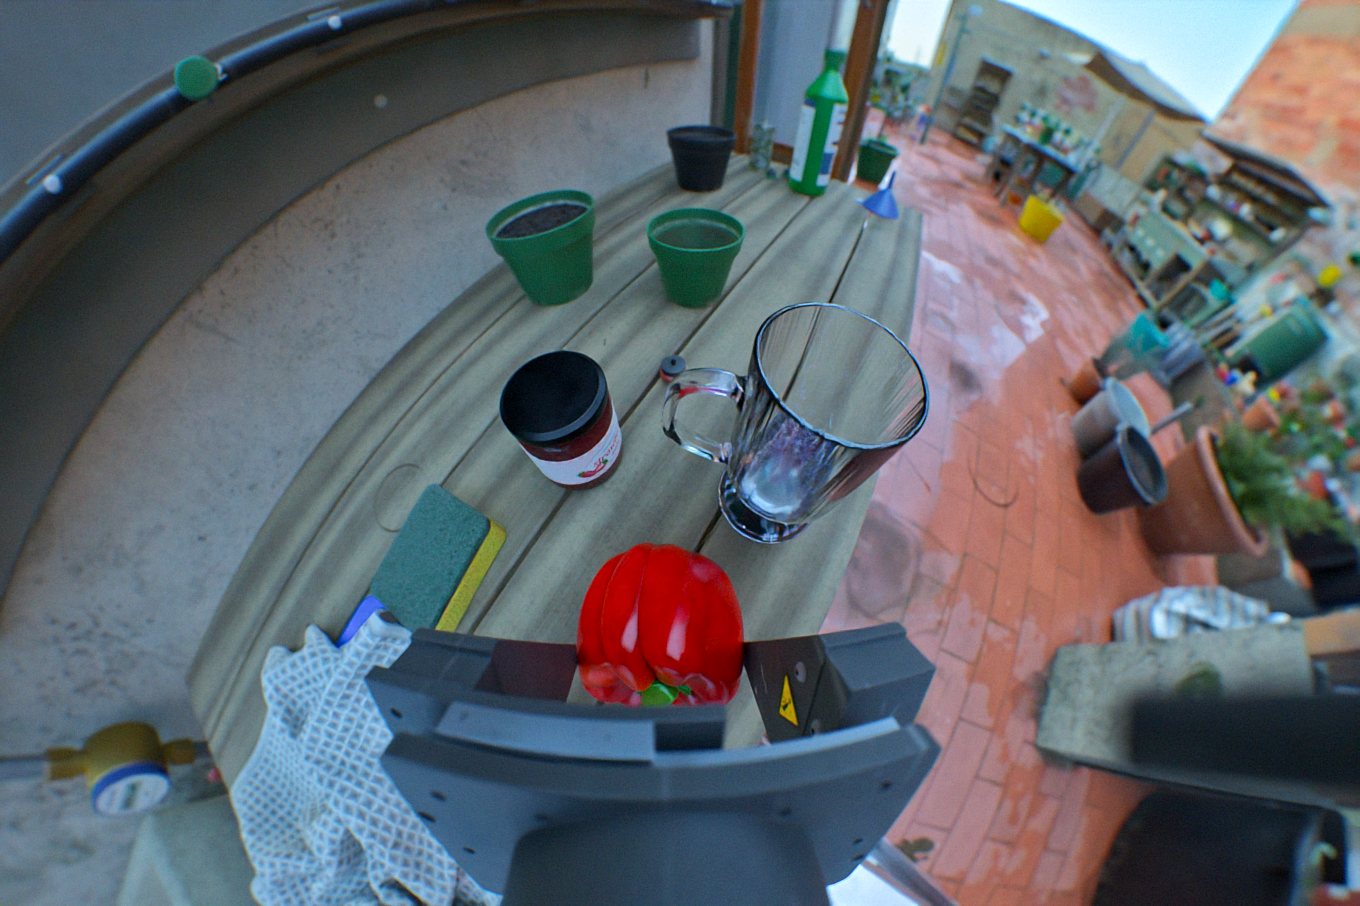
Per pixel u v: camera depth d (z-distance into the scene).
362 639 0.151
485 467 0.259
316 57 0.077
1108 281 1.766
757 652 0.131
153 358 0.102
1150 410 1.020
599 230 0.418
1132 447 0.683
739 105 0.572
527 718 0.051
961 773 0.507
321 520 0.236
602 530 0.236
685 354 0.306
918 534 0.811
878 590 0.753
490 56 0.208
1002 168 2.334
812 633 0.201
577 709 0.055
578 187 0.450
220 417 0.173
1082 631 0.614
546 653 0.109
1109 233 2.265
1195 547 0.480
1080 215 2.967
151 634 0.115
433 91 0.193
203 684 0.142
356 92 0.140
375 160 0.200
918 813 0.477
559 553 0.229
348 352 0.282
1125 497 0.634
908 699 0.062
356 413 0.290
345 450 0.270
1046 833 0.352
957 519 0.823
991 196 2.293
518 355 0.312
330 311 0.243
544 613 0.210
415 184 0.252
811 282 0.359
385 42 0.104
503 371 0.304
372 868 0.089
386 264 0.275
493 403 0.287
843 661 0.070
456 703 0.051
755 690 0.128
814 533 0.231
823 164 0.423
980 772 0.497
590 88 0.340
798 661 0.089
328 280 0.226
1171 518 0.579
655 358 0.304
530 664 0.094
